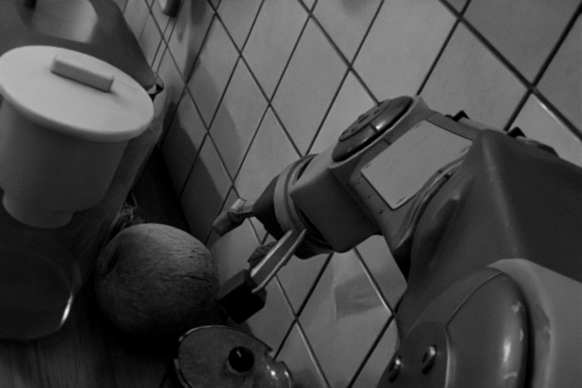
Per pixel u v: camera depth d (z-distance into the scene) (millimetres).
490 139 312
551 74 596
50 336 843
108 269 843
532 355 190
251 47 988
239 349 726
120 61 932
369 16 794
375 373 717
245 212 690
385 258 726
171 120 1162
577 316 195
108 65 798
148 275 825
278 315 860
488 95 646
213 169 1031
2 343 812
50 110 697
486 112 645
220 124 1031
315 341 799
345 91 811
